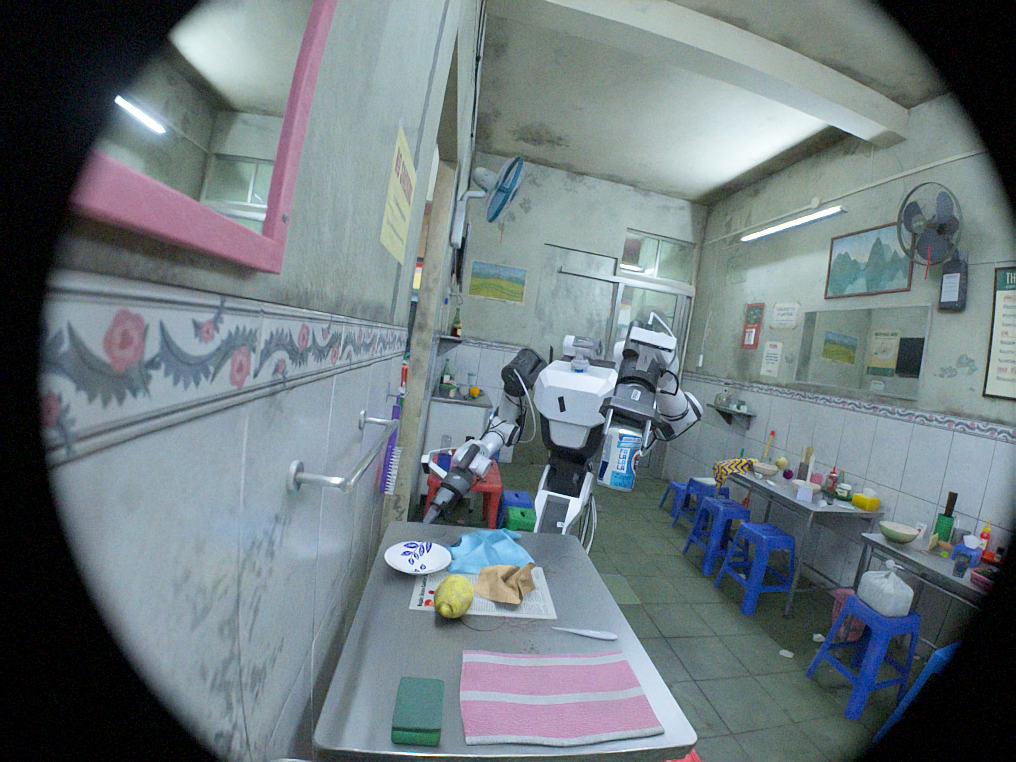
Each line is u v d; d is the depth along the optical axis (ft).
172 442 0.752
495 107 11.392
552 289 15.391
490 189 8.548
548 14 6.722
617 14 6.626
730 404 12.247
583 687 2.196
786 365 11.049
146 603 0.673
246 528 1.127
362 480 2.869
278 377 1.222
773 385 11.437
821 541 9.060
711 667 5.930
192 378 0.782
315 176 1.275
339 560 2.408
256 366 1.073
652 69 8.763
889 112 7.727
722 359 13.935
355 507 2.736
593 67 9.048
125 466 0.618
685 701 5.187
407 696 1.841
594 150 13.102
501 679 2.174
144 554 0.675
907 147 7.892
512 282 14.979
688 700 5.209
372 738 1.673
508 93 10.609
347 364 2.019
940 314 7.076
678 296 16.119
